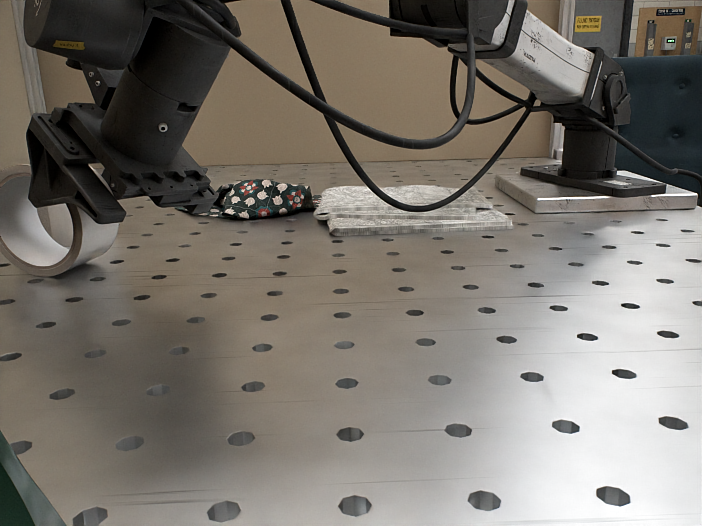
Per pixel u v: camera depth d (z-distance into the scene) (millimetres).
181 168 487
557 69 688
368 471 267
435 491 254
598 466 268
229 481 263
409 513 241
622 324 414
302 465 272
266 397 330
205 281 519
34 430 305
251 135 1171
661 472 263
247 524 238
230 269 550
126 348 394
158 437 296
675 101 2105
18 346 401
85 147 472
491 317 430
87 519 250
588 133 773
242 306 461
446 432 302
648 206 735
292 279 519
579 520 236
